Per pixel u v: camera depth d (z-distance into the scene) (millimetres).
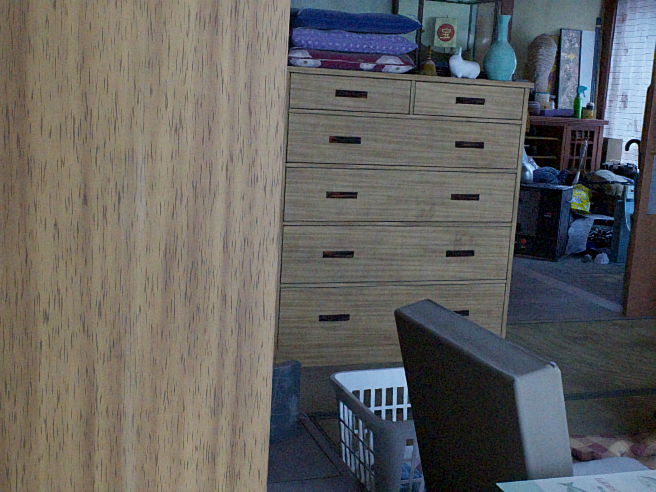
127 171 693
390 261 3067
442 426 1671
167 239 714
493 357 1440
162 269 717
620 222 5394
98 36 666
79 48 663
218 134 712
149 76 684
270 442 1996
